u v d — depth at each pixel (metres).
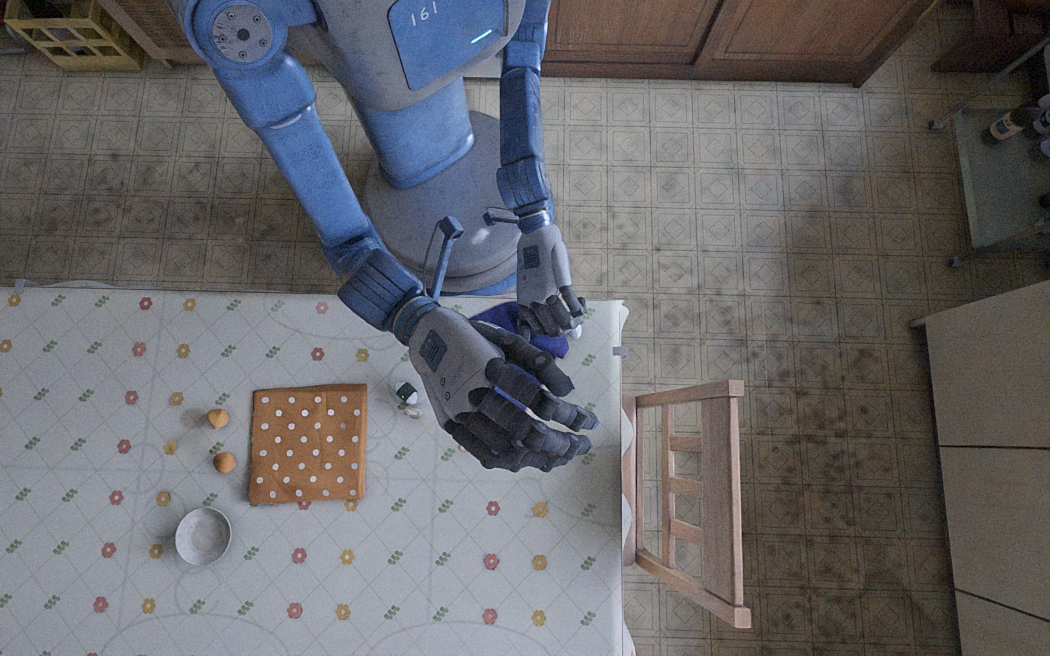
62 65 1.972
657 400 1.237
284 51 0.723
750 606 1.664
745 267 1.856
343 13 0.672
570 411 0.539
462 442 0.582
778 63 1.863
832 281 1.845
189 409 1.084
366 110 1.236
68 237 1.889
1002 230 1.754
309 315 1.117
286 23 0.671
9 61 2.014
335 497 1.037
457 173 1.621
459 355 0.570
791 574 1.679
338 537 1.039
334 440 1.065
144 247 1.881
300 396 1.079
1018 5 1.743
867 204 1.894
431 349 0.606
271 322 1.114
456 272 1.581
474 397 0.549
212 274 1.862
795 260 1.859
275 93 0.737
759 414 1.767
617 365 1.094
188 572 1.029
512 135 1.015
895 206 1.892
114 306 1.123
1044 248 1.719
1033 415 1.352
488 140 1.639
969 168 1.760
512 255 1.644
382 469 1.061
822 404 1.771
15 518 1.048
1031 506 1.352
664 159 1.928
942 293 1.835
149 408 1.085
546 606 1.015
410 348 0.636
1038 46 1.529
